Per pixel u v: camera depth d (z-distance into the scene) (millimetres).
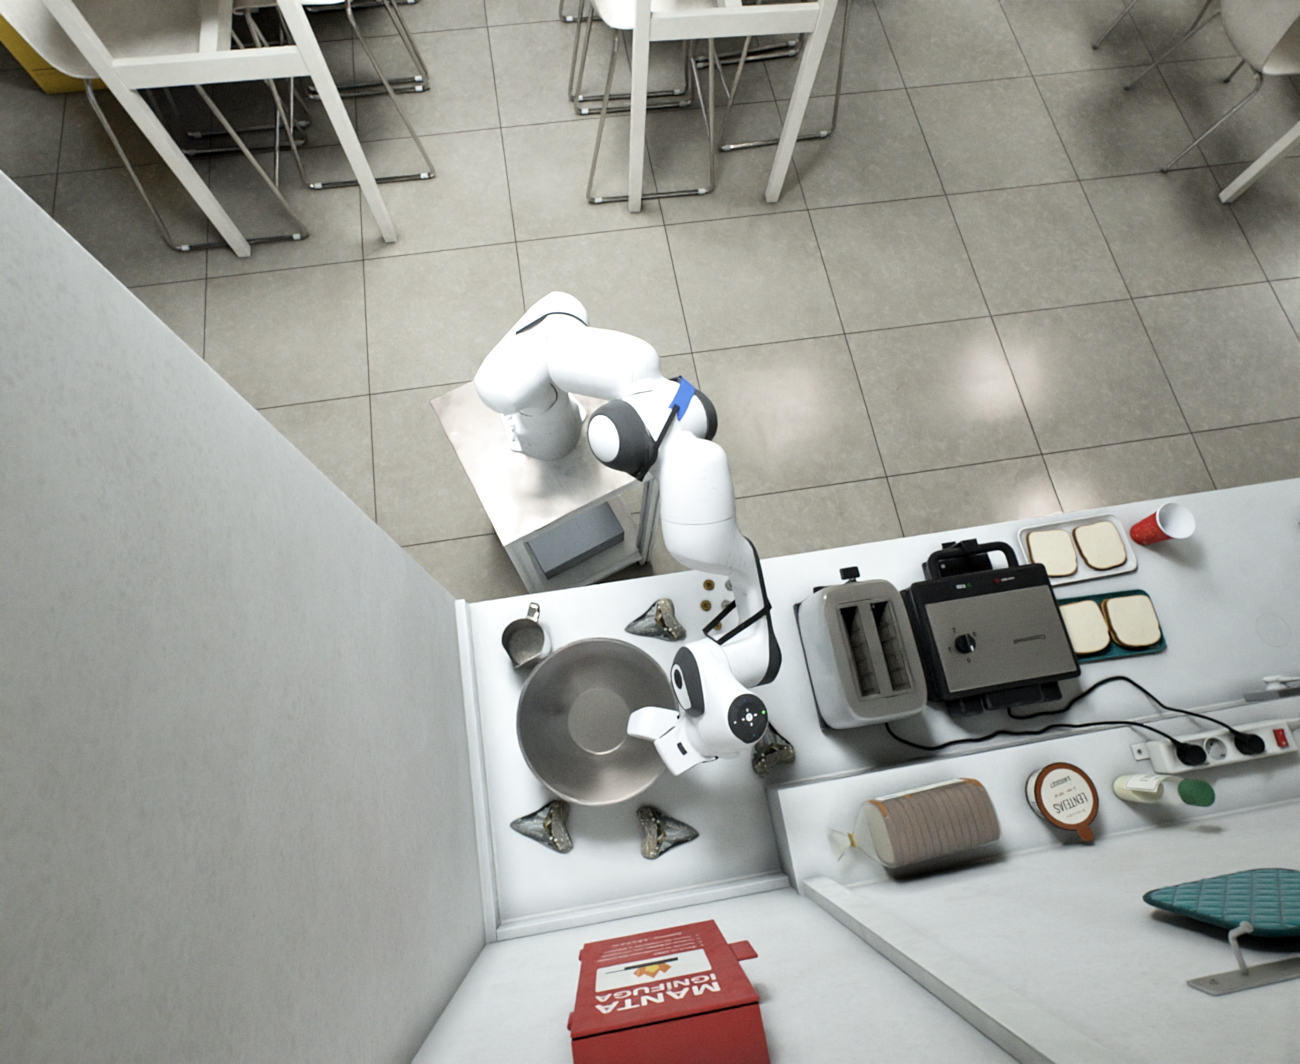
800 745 1423
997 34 3278
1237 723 1324
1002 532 1577
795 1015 733
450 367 2650
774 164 2773
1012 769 1286
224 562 536
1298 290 2876
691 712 1097
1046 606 1416
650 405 1032
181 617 469
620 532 2208
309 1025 561
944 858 1236
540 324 1227
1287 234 2964
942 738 1435
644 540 2123
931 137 3071
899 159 3027
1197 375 2737
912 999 723
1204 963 692
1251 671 1496
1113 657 1497
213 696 494
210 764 478
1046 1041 547
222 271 2754
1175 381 2725
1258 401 2708
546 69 3128
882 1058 615
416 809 943
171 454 485
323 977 598
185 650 468
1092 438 2638
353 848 706
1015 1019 590
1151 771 1292
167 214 2830
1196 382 2727
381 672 882
